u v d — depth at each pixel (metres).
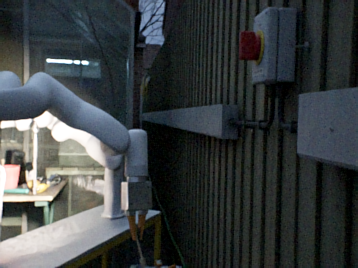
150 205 1.219
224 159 1.507
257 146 1.152
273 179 1.018
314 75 0.812
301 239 0.870
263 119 1.092
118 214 1.961
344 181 0.695
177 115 2.384
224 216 1.505
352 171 0.692
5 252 1.454
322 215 0.786
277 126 0.991
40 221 4.400
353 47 0.684
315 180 0.795
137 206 1.189
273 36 0.882
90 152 1.860
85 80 8.213
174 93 3.103
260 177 1.110
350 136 0.568
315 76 0.806
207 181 1.807
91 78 8.226
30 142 2.426
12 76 1.137
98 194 3.868
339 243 0.713
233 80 1.403
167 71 3.596
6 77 1.117
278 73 0.888
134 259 3.319
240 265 1.311
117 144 1.121
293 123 0.838
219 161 1.599
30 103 1.034
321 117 0.649
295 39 0.890
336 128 0.604
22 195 1.769
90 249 1.503
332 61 0.755
